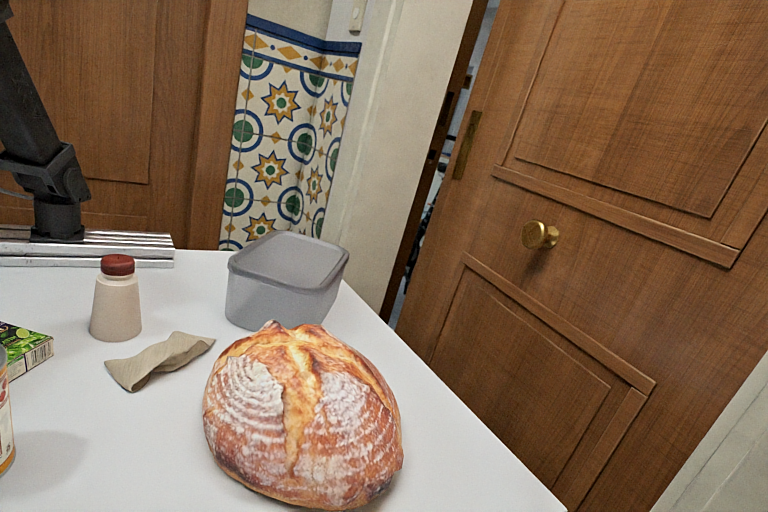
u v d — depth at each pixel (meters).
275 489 0.382
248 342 0.467
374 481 0.399
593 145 0.769
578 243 0.791
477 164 1.054
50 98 0.997
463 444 0.537
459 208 1.107
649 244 0.677
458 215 1.109
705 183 0.608
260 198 1.314
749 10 0.573
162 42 1.059
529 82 0.909
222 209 1.263
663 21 0.672
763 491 0.394
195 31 1.082
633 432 0.684
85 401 0.450
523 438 0.875
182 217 1.277
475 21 1.008
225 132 1.168
